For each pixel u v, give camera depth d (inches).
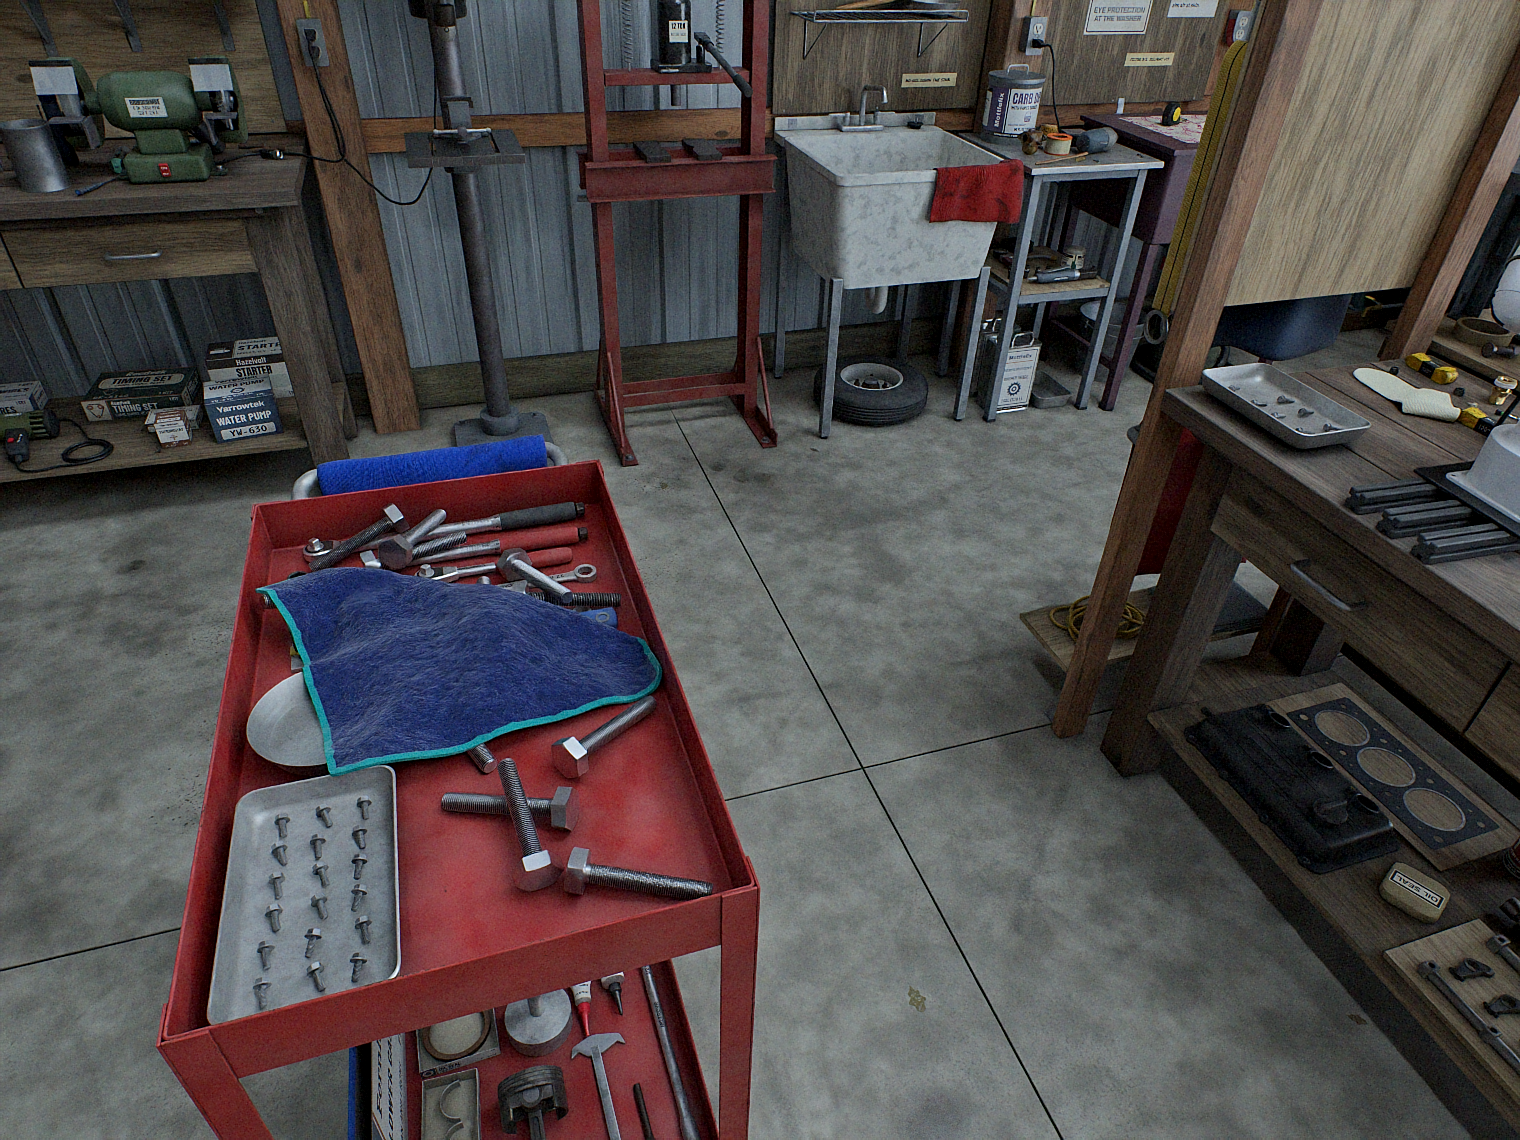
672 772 38.82
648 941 31.29
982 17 123.19
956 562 105.80
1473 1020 55.33
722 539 107.87
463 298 125.01
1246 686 79.29
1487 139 61.79
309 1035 28.56
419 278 121.86
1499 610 45.60
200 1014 29.57
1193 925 69.91
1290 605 80.20
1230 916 70.62
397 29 106.01
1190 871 73.72
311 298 112.37
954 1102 59.27
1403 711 88.94
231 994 29.92
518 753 39.36
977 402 137.58
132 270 91.07
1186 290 61.43
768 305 139.36
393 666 40.59
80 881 69.75
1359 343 160.98
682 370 139.22
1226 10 133.10
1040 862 73.93
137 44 97.89
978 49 125.39
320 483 51.23
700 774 37.44
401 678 40.06
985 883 72.22
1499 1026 55.66
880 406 128.49
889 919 69.46
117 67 98.57
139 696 85.02
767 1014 63.41
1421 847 66.31
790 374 143.60
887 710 86.77
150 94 85.79
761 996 64.40
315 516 49.80
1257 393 62.84
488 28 108.65
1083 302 156.15
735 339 139.19
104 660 88.60
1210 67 137.31
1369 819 65.86
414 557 48.55
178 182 90.06
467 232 107.48
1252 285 63.59
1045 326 147.83
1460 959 59.08
